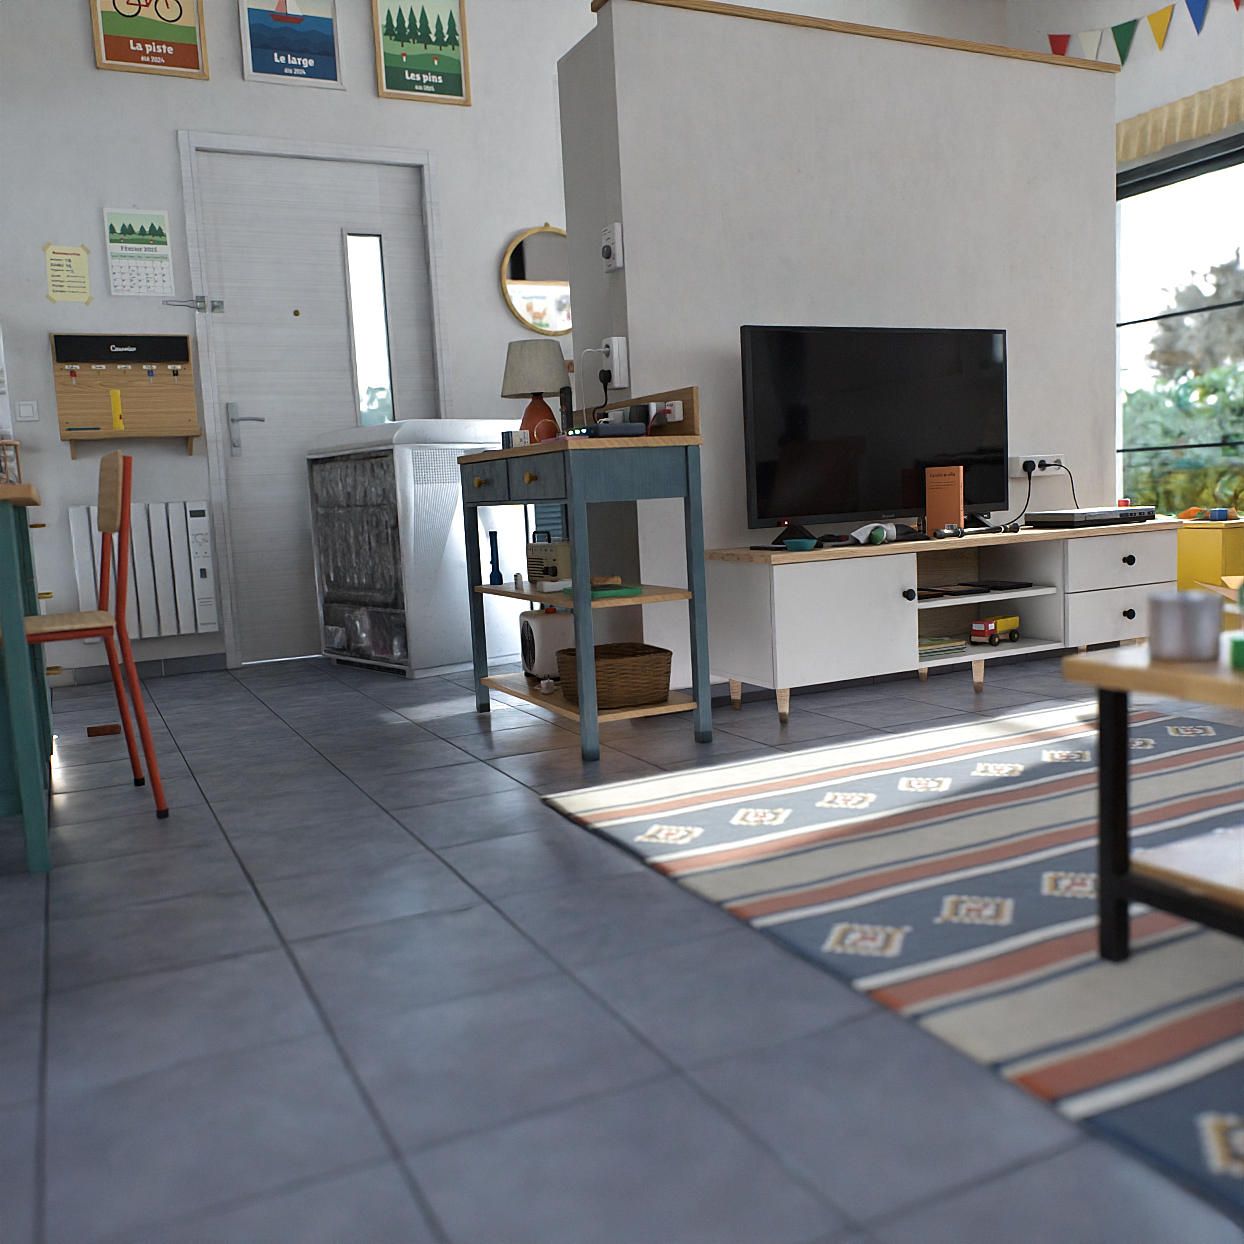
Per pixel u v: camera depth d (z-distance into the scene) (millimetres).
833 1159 1156
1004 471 3693
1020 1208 1064
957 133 3765
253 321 4928
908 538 3390
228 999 1608
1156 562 3755
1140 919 1713
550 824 2377
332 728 3519
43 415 4584
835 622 3216
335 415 5110
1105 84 4027
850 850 2099
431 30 5115
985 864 1987
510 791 2657
